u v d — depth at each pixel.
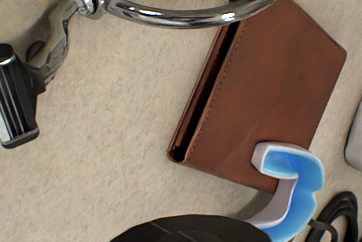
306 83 0.464
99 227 0.362
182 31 0.363
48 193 0.324
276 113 0.445
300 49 0.442
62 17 0.281
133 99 0.350
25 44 0.285
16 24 0.278
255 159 0.437
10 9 0.273
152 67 0.353
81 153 0.333
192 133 0.394
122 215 0.374
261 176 0.457
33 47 0.270
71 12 0.284
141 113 0.359
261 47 0.404
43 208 0.324
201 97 0.389
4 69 0.249
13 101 0.259
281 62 0.429
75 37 0.305
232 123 0.407
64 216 0.338
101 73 0.325
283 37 0.421
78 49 0.309
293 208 0.479
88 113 0.327
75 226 0.347
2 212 0.305
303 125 0.482
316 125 0.498
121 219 0.375
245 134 0.423
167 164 0.392
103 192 0.355
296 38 0.434
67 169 0.329
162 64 0.359
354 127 0.579
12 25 0.276
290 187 0.470
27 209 0.316
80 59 0.312
